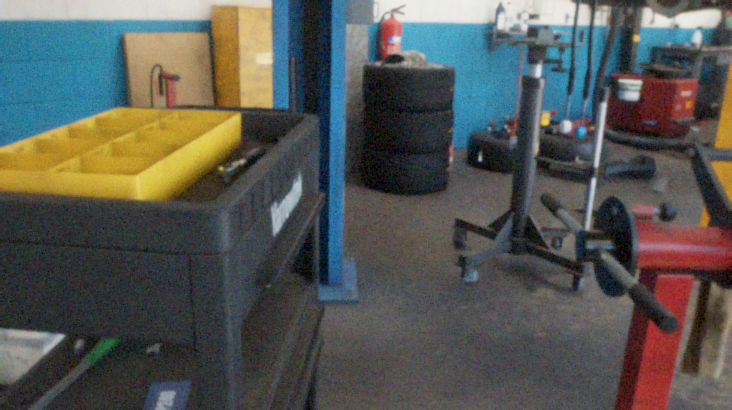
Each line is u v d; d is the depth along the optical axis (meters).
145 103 3.709
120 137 1.048
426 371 2.206
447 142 4.306
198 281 0.786
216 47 3.937
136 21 3.659
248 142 1.360
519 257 3.253
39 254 0.797
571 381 2.167
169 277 0.789
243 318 0.866
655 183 4.705
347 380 2.139
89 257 0.791
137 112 1.318
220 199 0.798
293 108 2.670
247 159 1.128
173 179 0.941
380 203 4.077
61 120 3.536
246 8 4.045
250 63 3.777
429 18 5.102
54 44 3.412
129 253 0.784
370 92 4.195
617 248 1.094
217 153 1.155
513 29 5.423
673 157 5.675
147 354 1.180
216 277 0.782
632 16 6.780
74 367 1.129
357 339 2.406
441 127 4.201
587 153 4.980
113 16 3.570
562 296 2.819
